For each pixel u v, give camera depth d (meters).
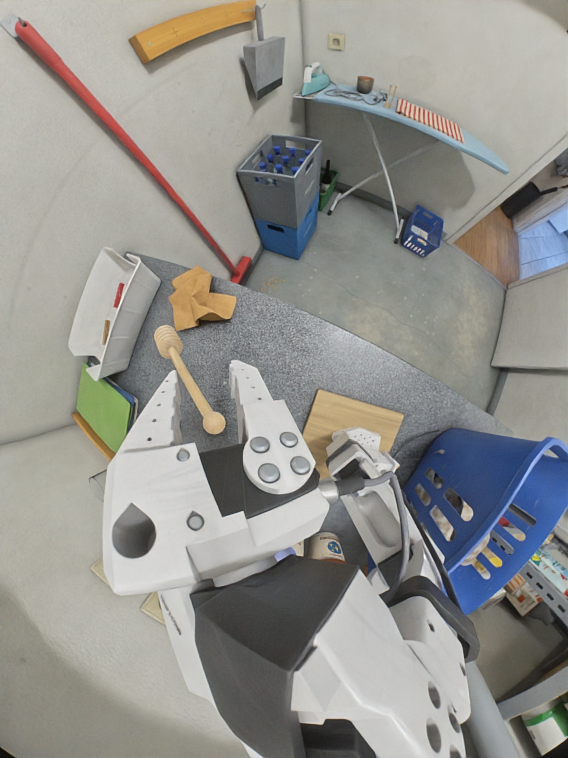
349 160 0.831
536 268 0.816
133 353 0.384
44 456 0.250
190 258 0.670
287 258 1.222
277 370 0.337
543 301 0.540
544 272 0.524
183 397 0.364
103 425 0.357
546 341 0.507
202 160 0.405
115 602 0.103
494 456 0.139
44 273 0.208
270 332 0.337
